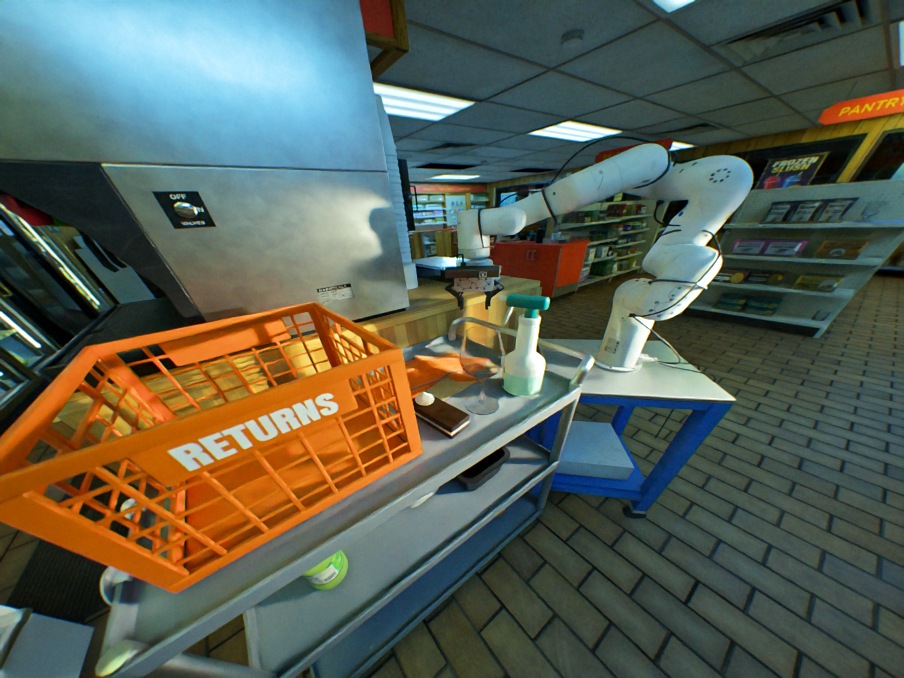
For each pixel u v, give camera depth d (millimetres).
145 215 459
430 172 5732
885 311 2648
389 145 978
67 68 362
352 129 564
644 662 710
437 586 779
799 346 2135
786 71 2093
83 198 416
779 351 2084
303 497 360
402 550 606
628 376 753
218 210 506
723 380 1792
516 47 1568
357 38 507
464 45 1522
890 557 881
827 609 780
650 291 588
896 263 3711
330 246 641
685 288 562
